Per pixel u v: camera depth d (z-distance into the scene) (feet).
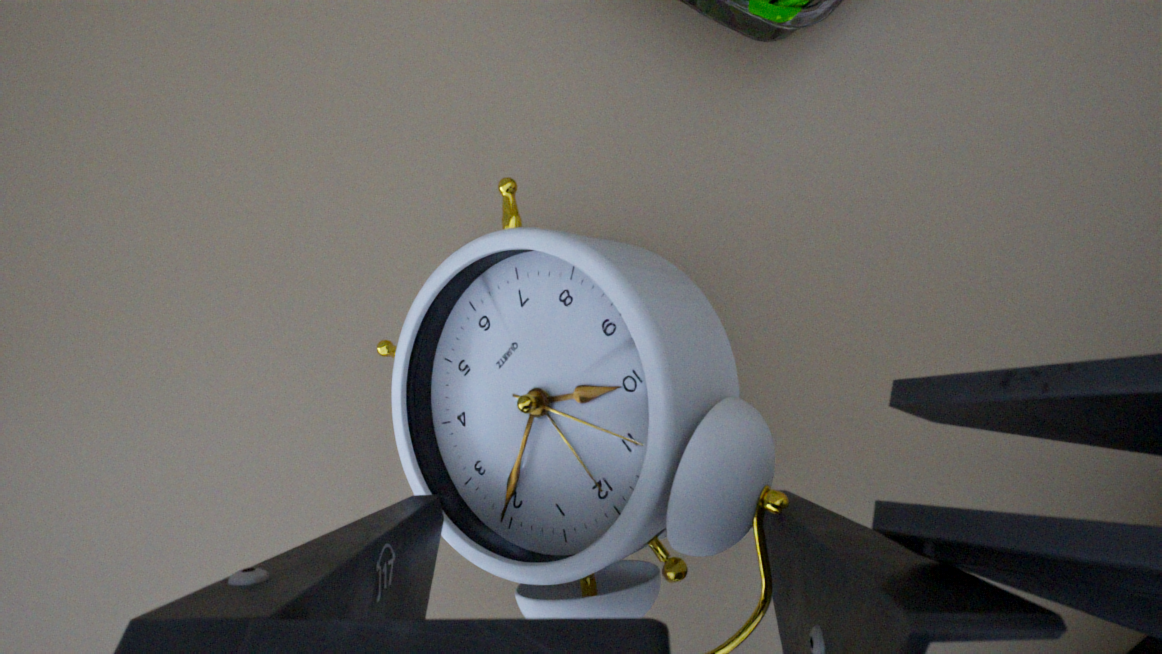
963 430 0.777
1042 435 0.383
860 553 0.411
